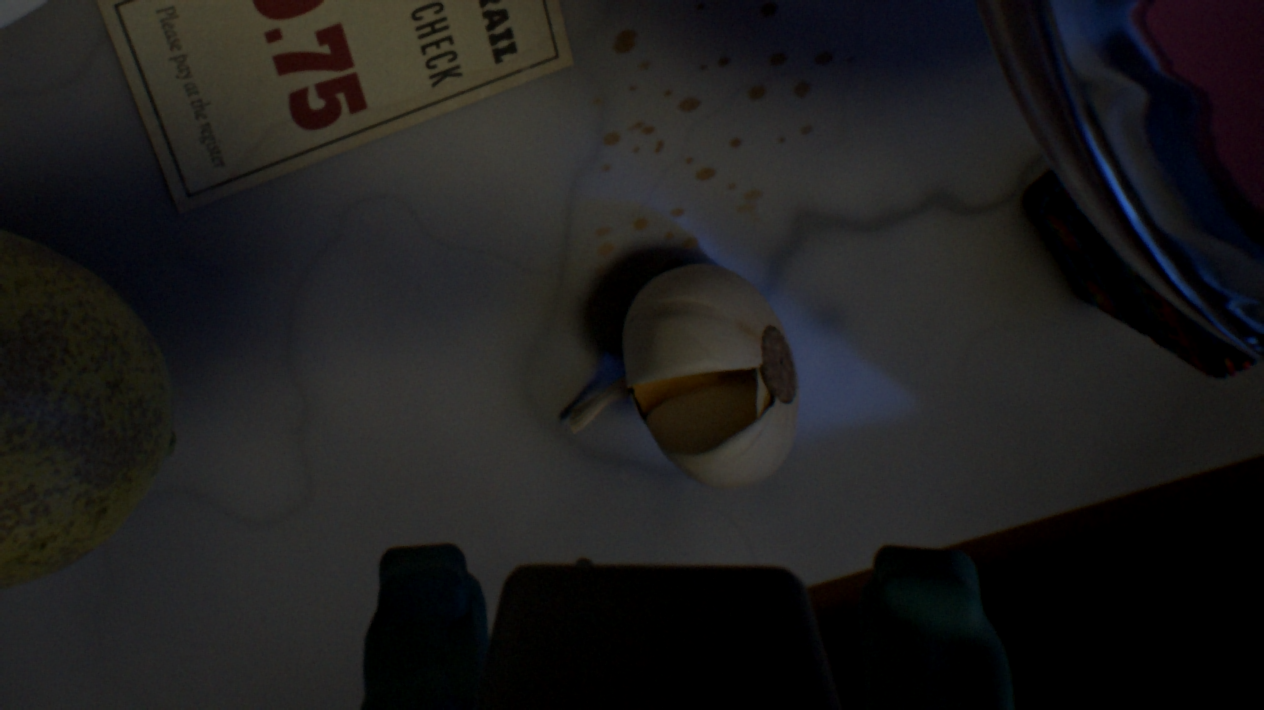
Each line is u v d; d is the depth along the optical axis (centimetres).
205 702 33.9
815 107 34.0
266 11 28.6
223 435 31.7
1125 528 91.0
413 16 29.7
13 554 23.2
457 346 32.9
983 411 39.3
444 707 16.7
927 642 17.1
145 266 29.7
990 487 40.3
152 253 29.7
